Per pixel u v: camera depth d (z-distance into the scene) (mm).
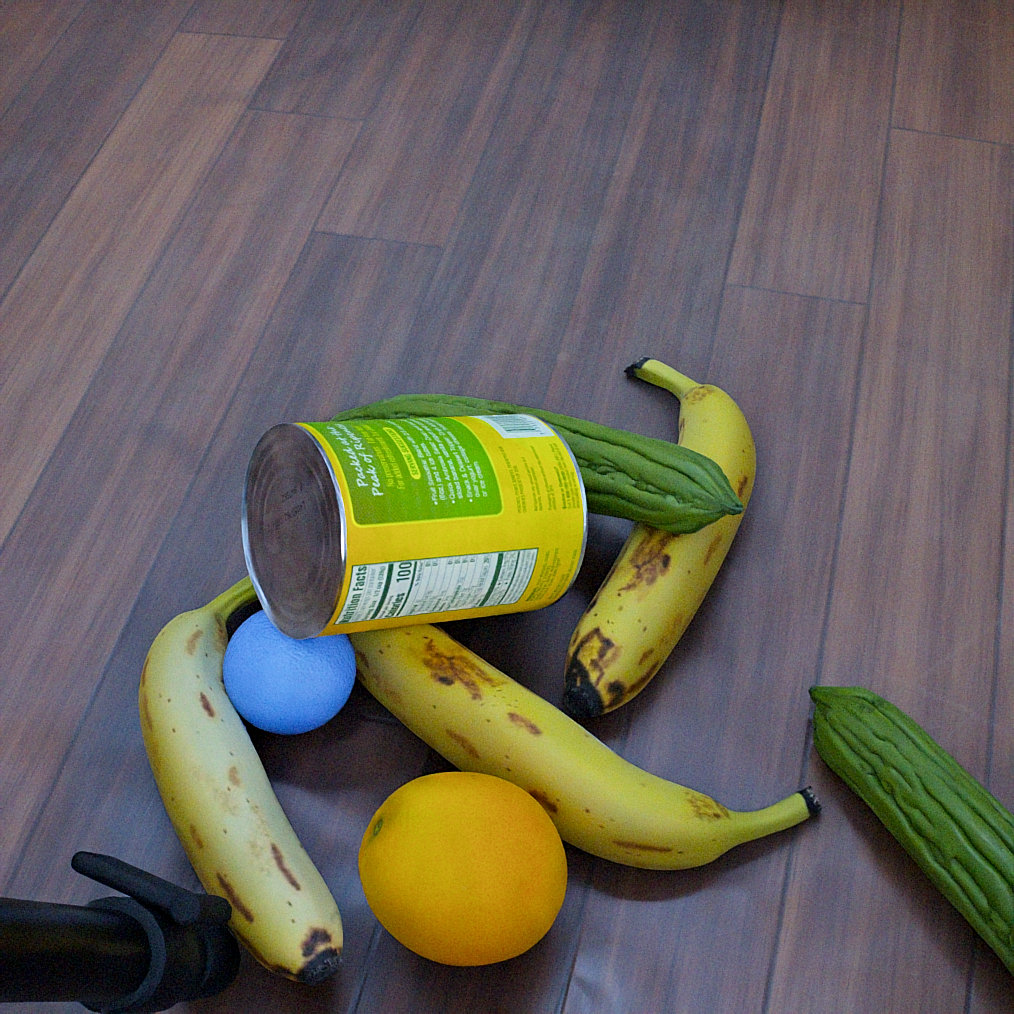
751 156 796
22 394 715
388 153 810
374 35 878
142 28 896
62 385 717
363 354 720
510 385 703
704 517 577
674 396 695
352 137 820
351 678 580
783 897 547
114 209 793
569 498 570
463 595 558
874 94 826
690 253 752
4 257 775
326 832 571
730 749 584
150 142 827
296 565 548
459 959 505
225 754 551
